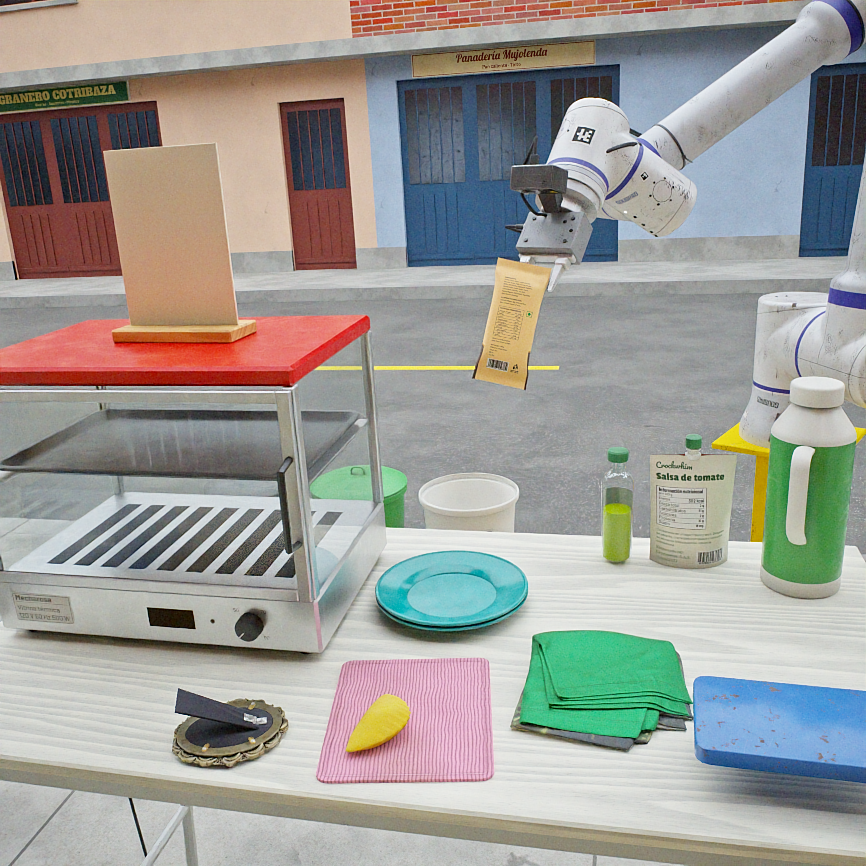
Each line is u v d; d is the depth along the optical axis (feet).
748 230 33.070
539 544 4.181
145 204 3.399
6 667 3.369
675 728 2.791
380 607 3.536
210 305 3.459
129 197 3.409
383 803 2.555
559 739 2.784
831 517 3.419
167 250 3.436
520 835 2.580
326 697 3.074
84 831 6.053
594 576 3.837
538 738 2.794
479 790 2.579
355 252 36.979
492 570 3.791
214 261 3.392
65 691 3.191
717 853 2.353
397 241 36.168
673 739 2.750
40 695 3.173
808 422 3.359
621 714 2.805
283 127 35.927
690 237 33.612
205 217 3.343
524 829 2.468
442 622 3.349
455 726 2.860
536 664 3.061
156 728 2.950
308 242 37.238
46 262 40.288
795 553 3.495
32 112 38.103
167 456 3.557
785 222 32.692
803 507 3.307
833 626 3.329
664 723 2.798
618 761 2.666
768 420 5.464
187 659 3.362
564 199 3.978
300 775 2.685
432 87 34.147
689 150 4.622
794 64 4.608
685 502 3.787
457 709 2.948
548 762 2.681
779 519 3.512
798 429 3.374
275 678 3.206
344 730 2.871
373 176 35.516
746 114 4.655
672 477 3.794
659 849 2.488
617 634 3.182
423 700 3.008
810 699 2.617
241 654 3.377
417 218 35.942
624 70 32.219
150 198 3.384
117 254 39.418
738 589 3.651
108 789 2.896
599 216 4.739
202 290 3.448
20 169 39.039
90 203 38.900
